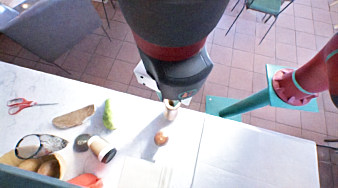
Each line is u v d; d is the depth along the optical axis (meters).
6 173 0.214
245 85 1.684
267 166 0.549
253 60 1.812
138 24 0.097
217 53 1.820
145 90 1.605
